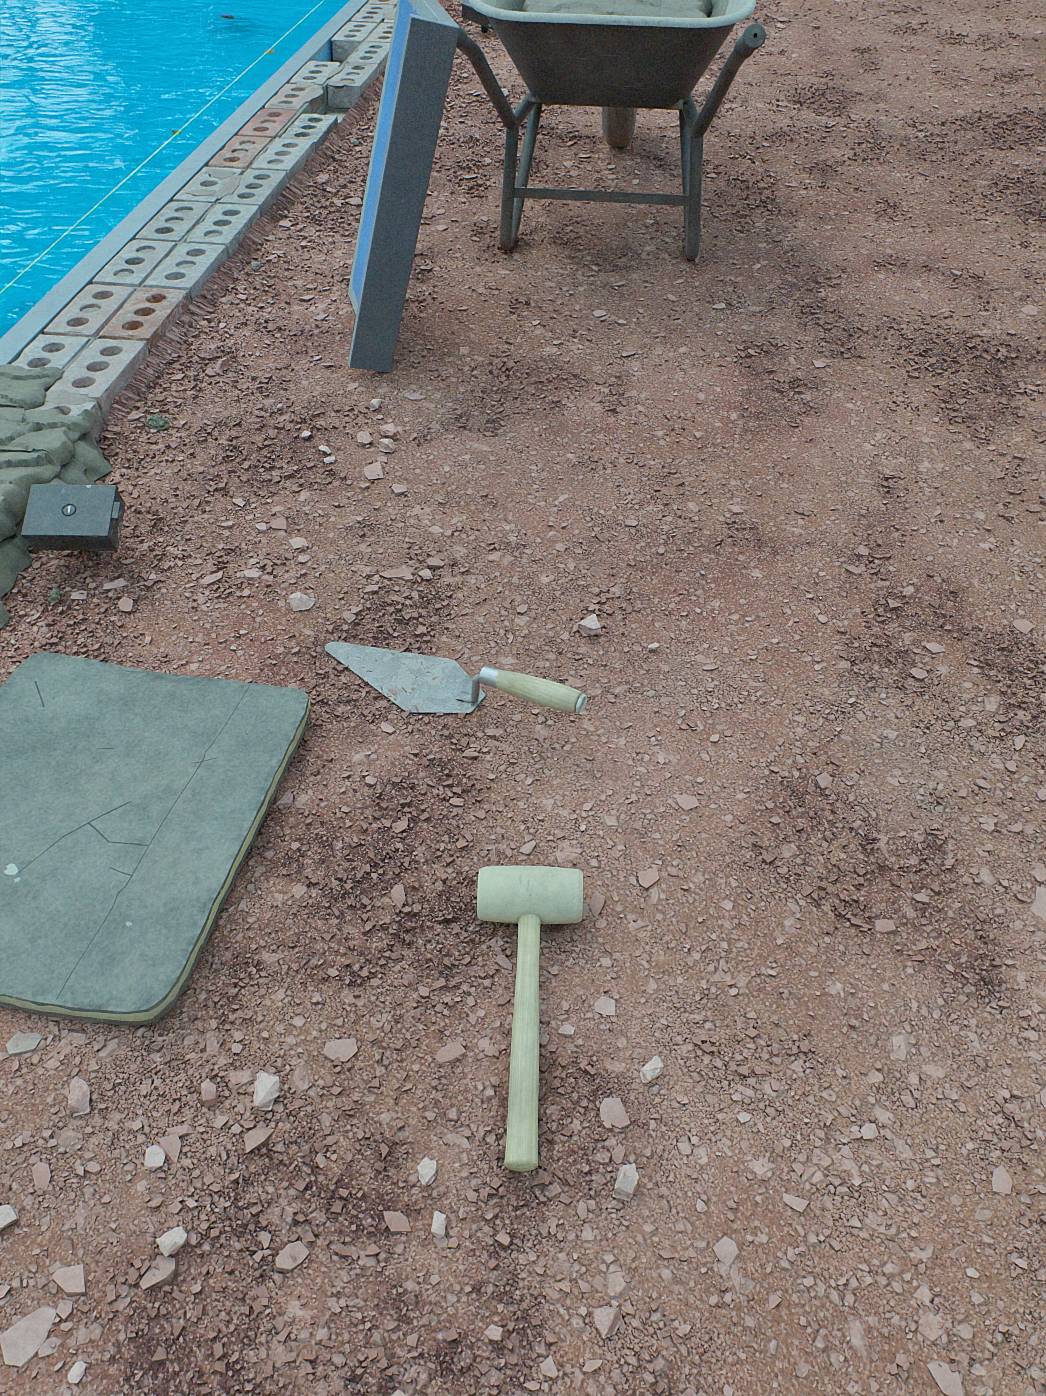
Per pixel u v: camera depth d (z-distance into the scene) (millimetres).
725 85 2212
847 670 1621
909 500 1919
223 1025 1220
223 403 2143
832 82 3553
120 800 1401
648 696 1581
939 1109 1153
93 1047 1199
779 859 1381
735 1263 1047
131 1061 1189
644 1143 1128
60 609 1703
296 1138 1131
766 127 3248
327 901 1335
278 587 1751
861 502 1919
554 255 2615
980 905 1334
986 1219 1075
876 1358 990
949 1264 1046
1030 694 1585
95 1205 1083
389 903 1335
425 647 1654
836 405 2145
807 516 1886
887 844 1397
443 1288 1032
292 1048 1199
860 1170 1108
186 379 2208
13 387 2053
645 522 1872
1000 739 1522
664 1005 1237
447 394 2167
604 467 1983
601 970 1268
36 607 1714
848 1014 1230
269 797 1409
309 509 1897
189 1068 1182
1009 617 1705
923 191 2908
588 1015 1228
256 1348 994
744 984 1256
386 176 1972
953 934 1305
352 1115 1146
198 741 1471
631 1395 971
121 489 1931
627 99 2426
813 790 1459
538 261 2596
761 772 1479
